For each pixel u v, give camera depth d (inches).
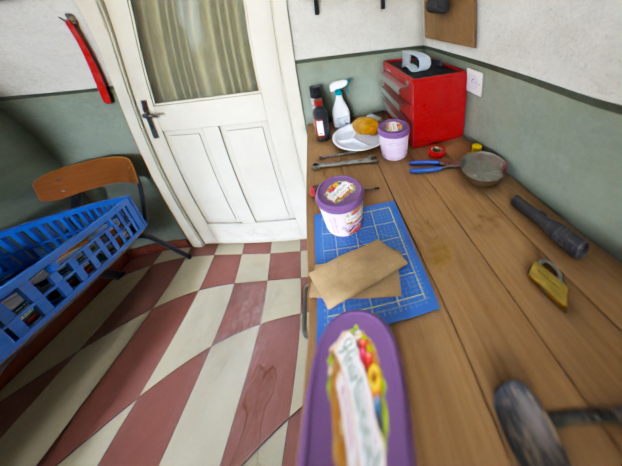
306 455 6.70
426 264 14.97
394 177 26.63
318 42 39.93
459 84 30.89
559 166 16.45
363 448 6.65
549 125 17.81
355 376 7.39
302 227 50.33
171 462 25.79
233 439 25.39
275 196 46.91
